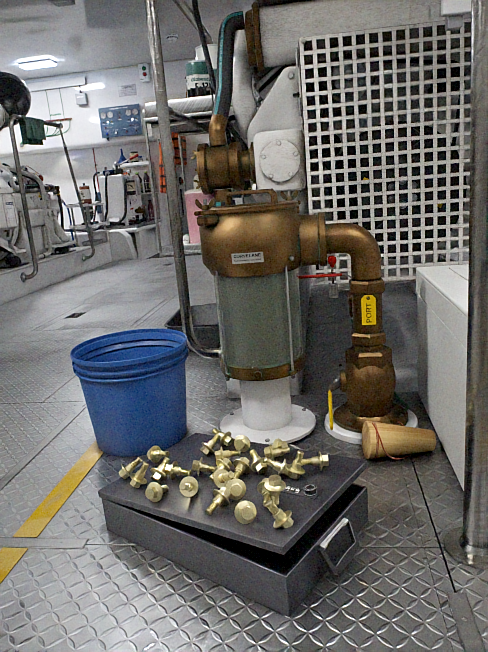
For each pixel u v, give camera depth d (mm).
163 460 1000
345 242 1214
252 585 798
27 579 892
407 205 1524
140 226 5622
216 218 1177
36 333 2627
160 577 872
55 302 3417
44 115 5866
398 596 788
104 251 5244
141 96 5686
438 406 1230
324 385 2383
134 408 1247
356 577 834
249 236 1148
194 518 843
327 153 1556
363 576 835
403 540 910
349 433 1276
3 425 1542
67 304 3314
